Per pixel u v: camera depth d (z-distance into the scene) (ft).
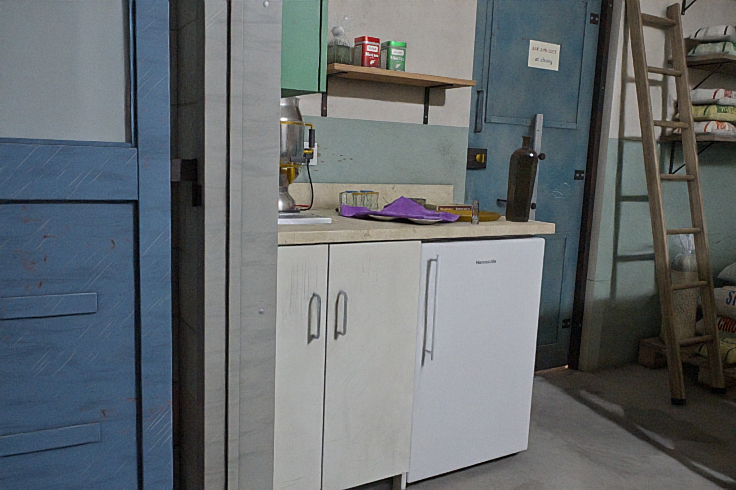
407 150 8.319
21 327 3.394
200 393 3.958
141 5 3.379
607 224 10.628
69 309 3.470
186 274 4.180
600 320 10.922
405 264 6.168
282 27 3.996
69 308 3.470
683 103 10.356
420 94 8.290
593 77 10.351
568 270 10.757
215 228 3.754
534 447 7.966
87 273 3.502
